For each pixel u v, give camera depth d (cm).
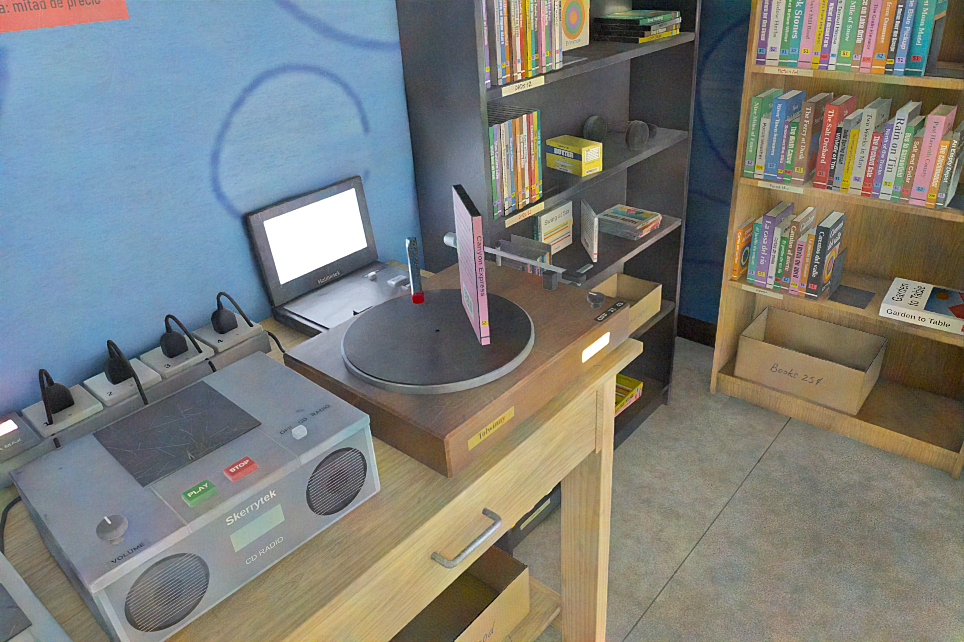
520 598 141.2
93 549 63.7
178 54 102.7
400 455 91.8
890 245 212.0
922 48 164.5
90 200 99.0
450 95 130.6
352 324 104.9
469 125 130.5
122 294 106.5
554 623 152.3
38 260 95.9
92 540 64.7
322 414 80.4
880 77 171.2
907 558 176.1
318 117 124.6
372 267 137.7
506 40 130.0
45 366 100.5
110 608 62.2
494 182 138.5
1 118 87.7
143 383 101.9
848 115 191.3
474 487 86.6
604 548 133.3
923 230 204.1
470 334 100.2
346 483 80.3
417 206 149.8
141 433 78.4
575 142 165.3
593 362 105.4
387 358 95.8
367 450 81.3
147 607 65.1
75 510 68.4
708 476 208.0
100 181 99.4
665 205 208.4
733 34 217.9
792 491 200.1
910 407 215.8
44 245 96.0
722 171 239.2
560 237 190.0
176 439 77.1
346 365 96.8
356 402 93.0
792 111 196.2
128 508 68.3
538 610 147.0
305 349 102.5
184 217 110.7
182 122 106.1
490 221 138.3
